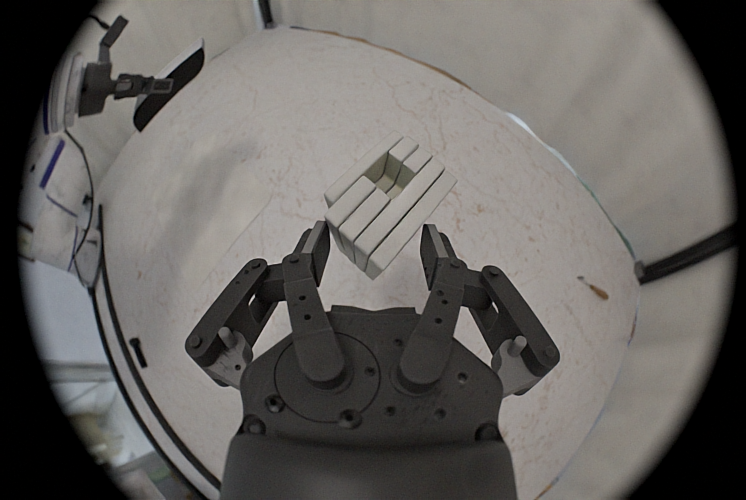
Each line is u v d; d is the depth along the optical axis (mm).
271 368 55
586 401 236
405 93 477
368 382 55
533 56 303
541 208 387
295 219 360
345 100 460
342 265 338
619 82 169
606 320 303
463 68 479
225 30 548
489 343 86
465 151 421
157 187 379
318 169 393
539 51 282
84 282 203
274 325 302
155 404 197
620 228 381
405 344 67
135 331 254
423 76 510
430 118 448
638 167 239
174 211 356
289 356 60
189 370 254
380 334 70
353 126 431
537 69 326
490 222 371
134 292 285
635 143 220
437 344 58
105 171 408
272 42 616
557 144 432
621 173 302
